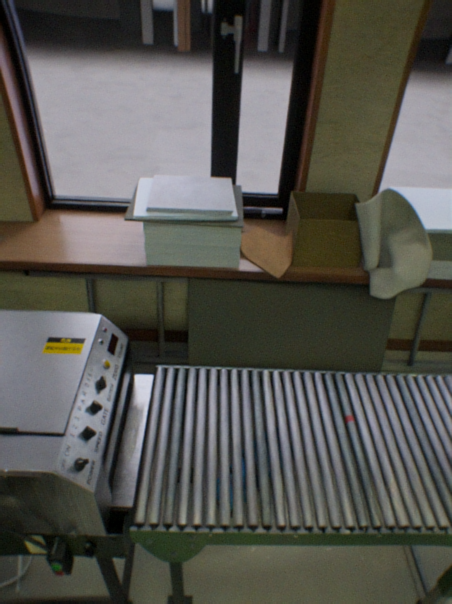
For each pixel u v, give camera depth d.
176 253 1.481
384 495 0.972
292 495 0.961
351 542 0.940
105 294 1.906
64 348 0.950
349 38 1.301
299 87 1.480
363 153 1.525
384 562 1.382
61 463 0.757
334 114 1.442
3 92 1.386
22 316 1.020
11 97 1.411
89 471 0.799
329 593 1.307
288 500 0.957
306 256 1.522
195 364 1.933
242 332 1.873
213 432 1.070
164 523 0.903
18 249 1.527
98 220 1.709
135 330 2.027
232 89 1.496
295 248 1.499
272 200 1.756
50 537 0.895
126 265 1.491
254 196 1.745
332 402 1.168
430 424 1.127
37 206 1.657
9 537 0.894
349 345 1.912
